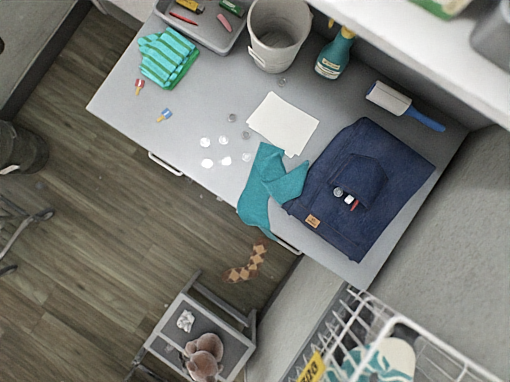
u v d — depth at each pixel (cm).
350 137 69.9
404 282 63.9
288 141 72.1
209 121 72.7
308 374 41.0
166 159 72.3
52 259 161.3
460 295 48.6
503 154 59.9
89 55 165.8
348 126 70.5
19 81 154.8
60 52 166.0
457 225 59.5
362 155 68.6
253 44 64.3
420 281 59.4
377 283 73.2
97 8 166.9
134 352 159.0
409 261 66.8
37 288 160.8
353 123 70.7
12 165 141.1
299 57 73.1
